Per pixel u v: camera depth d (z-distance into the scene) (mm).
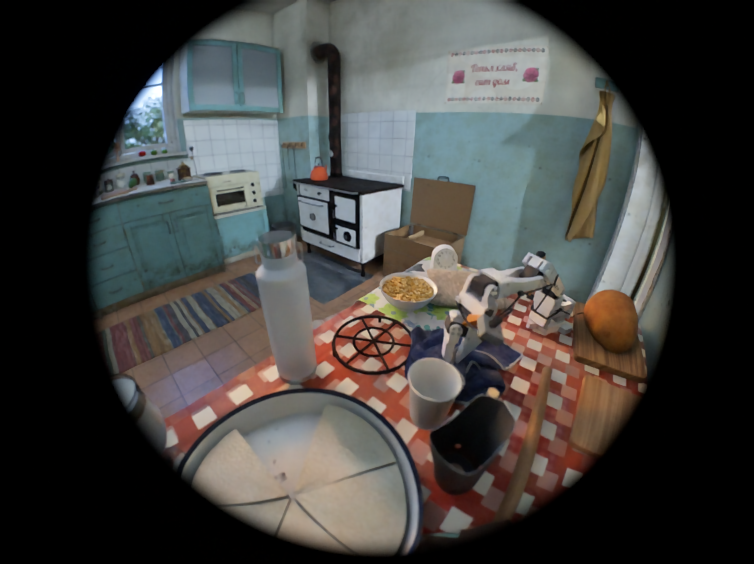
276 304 373
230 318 1761
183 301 1908
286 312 382
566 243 1740
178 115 2093
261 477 275
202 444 303
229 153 2584
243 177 2368
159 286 1981
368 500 263
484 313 402
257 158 2844
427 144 2166
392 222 2466
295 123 2693
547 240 1818
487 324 363
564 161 1587
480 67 1699
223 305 1896
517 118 1678
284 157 3008
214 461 288
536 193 1766
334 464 300
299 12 2150
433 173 2220
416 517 246
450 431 318
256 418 370
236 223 2439
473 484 279
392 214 2426
